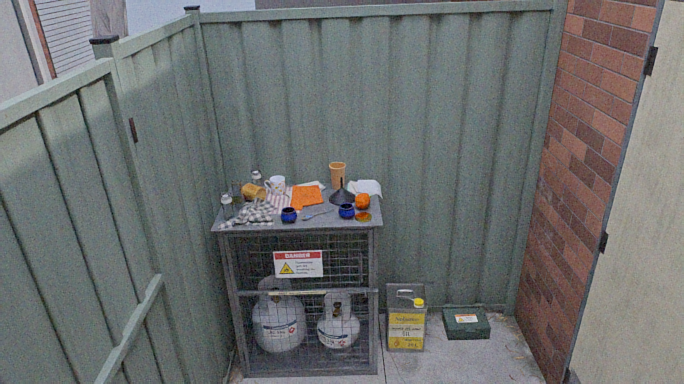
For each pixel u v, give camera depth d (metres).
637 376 1.754
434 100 2.459
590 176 2.055
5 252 0.939
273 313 2.631
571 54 2.184
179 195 1.970
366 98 2.430
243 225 2.231
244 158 2.583
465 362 2.741
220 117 2.475
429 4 2.214
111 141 1.395
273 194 2.494
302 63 2.347
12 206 0.945
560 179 2.343
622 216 1.822
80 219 1.191
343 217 2.232
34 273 1.013
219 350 2.516
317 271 2.344
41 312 1.044
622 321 1.842
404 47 2.313
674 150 1.519
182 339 1.863
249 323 2.853
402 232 2.806
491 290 3.010
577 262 2.197
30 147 1.027
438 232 2.807
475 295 3.045
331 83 2.394
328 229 2.234
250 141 2.560
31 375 1.002
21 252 0.987
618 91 1.822
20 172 0.992
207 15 2.233
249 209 2.286
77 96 1.220
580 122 2.125
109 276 1.355
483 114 2.472
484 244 2.873
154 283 1.632
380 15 2.244
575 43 2.142
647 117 1.649
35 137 1.045
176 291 1.817
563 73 2.270
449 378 2.642
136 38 1.577
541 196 2.577
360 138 2.555
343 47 2.312
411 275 2.952
